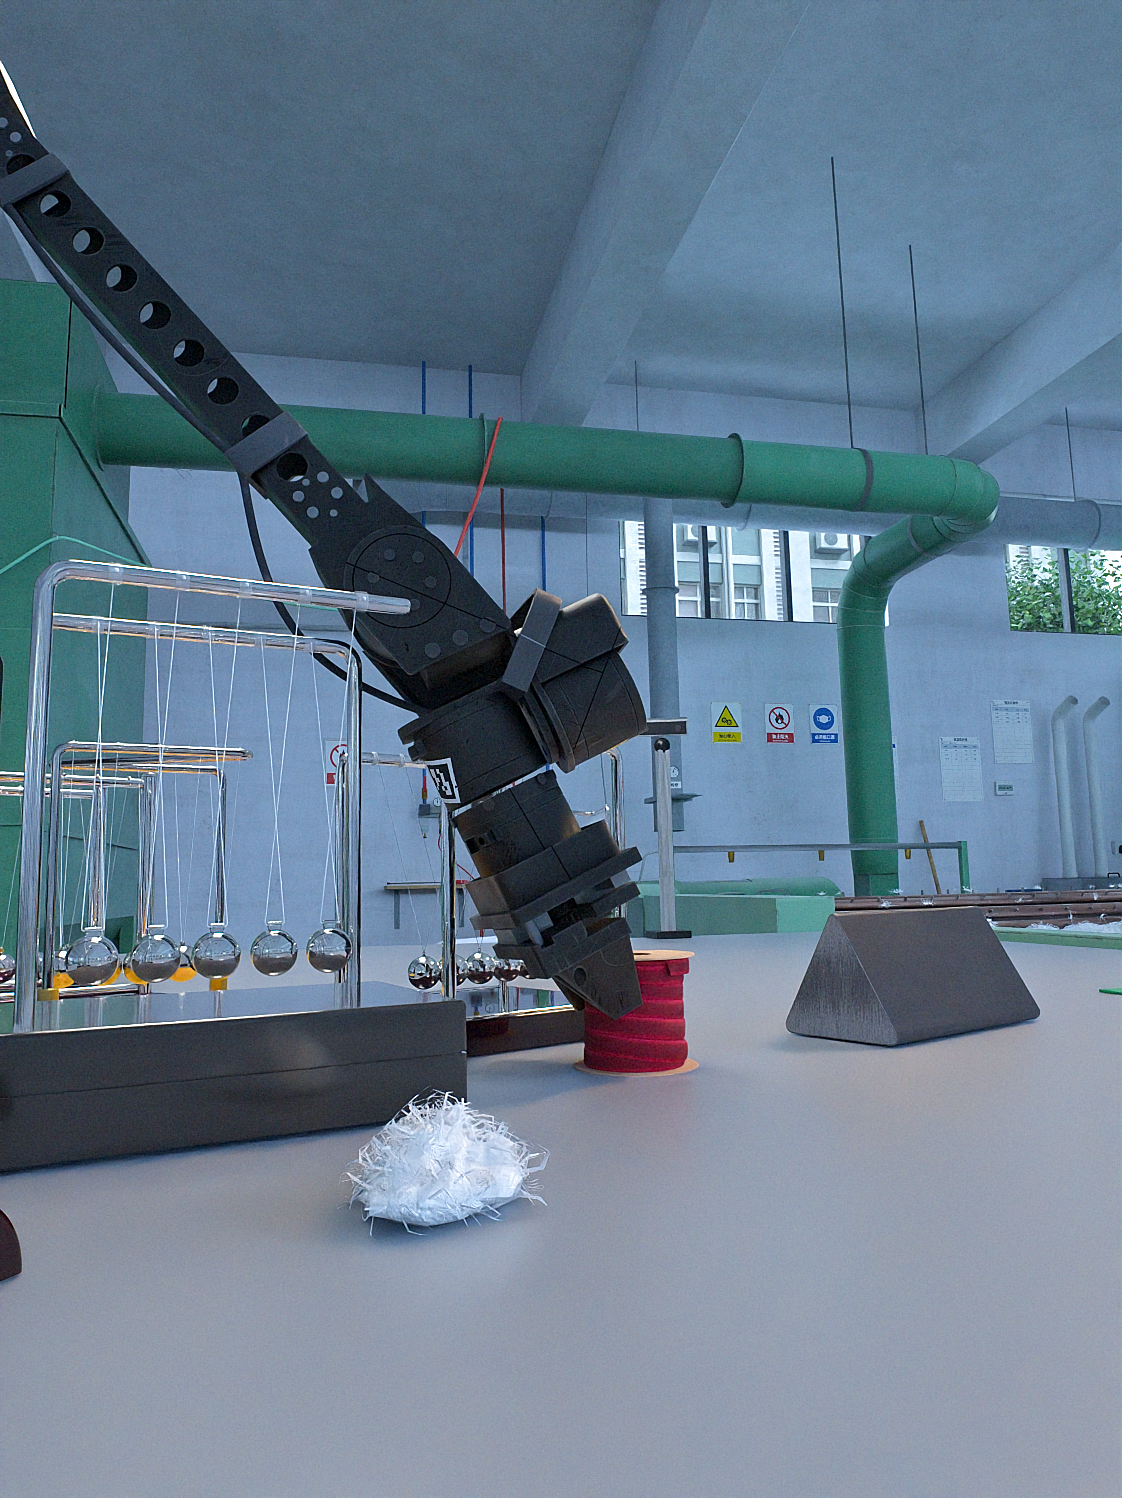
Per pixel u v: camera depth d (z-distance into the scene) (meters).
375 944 5.621
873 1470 0.157
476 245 4.958
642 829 6.033
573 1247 0.259
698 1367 0.193
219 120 4.094
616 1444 0.166
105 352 5.731
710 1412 0.176
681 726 1.713
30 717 0.361
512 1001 0.635
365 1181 0.295
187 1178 0.327
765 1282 0.233
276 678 5.699
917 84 3.975
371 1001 0.416
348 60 3.809
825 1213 0.281
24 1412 0.179
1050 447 7.028
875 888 5.202
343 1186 0.316
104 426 3.461
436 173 4.442
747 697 6.289
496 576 6.051
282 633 5.740
